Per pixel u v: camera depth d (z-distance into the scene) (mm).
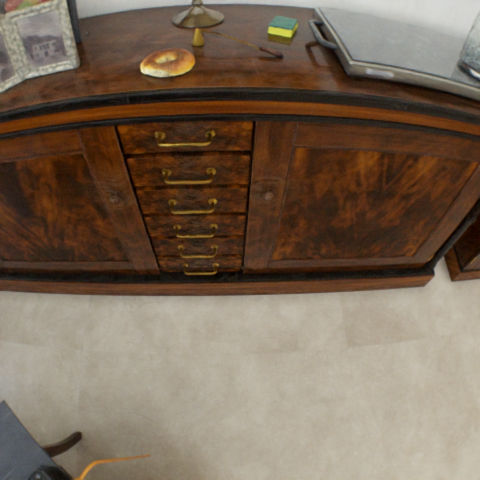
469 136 701
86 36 775
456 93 639
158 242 1138
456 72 638
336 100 628
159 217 1023
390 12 872
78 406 1158
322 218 1054
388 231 1123
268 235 1115
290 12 848
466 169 852
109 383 1218
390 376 1238
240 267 1297
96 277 1321
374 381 1231
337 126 743
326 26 717
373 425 1134
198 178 887
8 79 641
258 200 965
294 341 1326
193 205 980
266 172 871
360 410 1171
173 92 611
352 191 946
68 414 1136
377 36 691
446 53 696
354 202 988
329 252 1230
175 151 805
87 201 952
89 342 1302
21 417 1101
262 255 1222
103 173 851
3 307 1357
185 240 1132
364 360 1279
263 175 880
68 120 670
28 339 1288
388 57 629
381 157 831
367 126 740
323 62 682
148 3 869
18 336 1291
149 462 1061
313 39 747
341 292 1439
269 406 1190
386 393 1201
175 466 1059
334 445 1101
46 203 949
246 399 1204
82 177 867
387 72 618
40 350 1267
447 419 1114
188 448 1099
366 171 876
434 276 1361
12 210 966
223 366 1271
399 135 757
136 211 991
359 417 1156
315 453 1087
